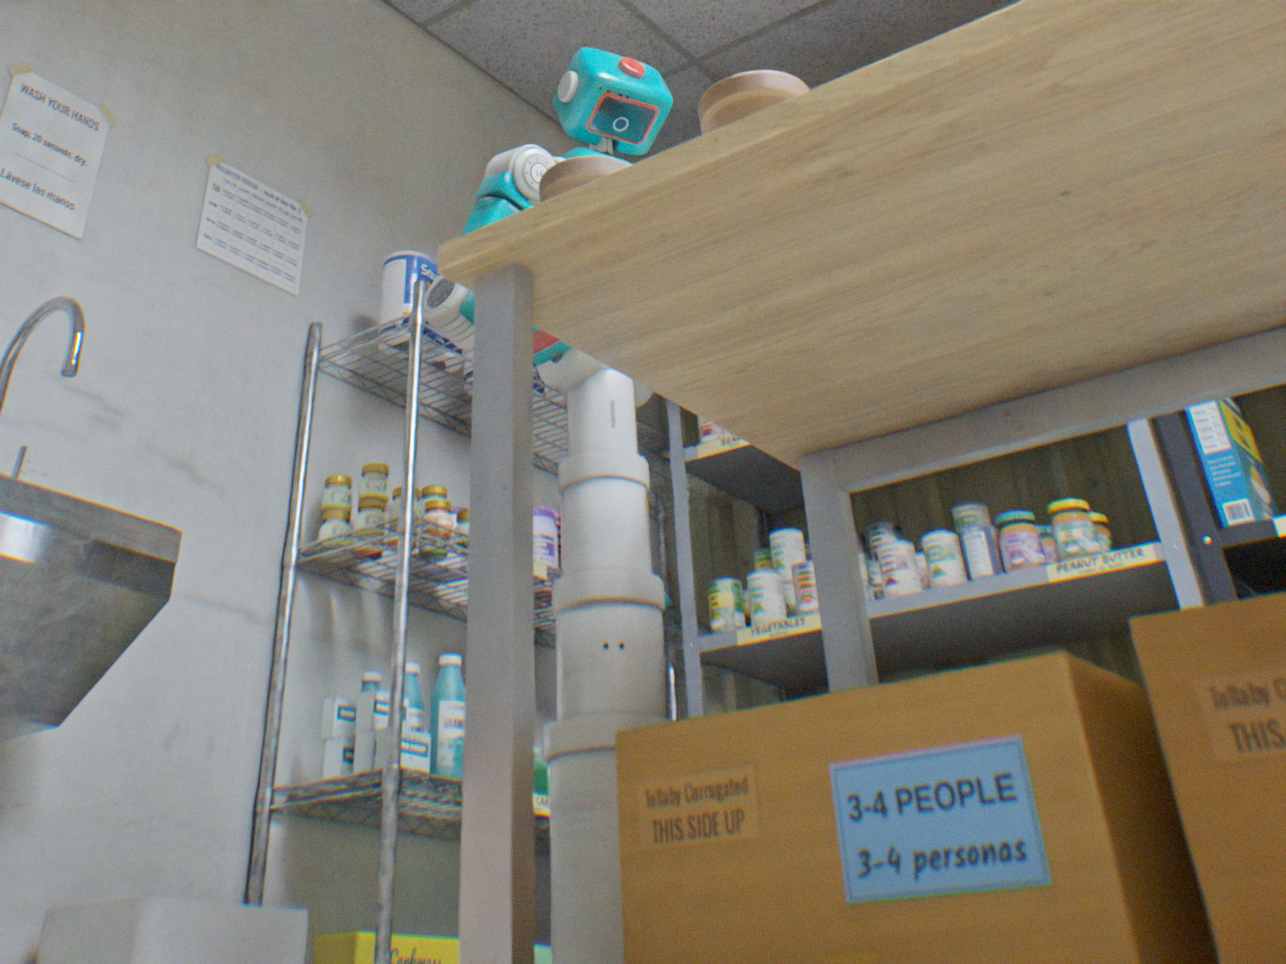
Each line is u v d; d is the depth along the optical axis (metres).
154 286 2.539
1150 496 2.426
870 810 1.004
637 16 3.591
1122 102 1.112
